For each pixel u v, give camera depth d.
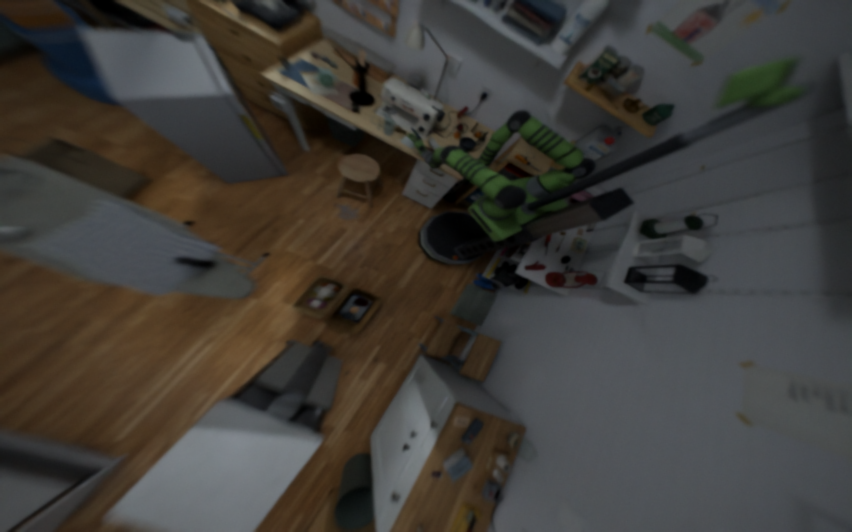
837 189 0.755
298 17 1.257
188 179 1.671
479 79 1.322
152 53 1.005
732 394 0.653
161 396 1.358
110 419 1.281
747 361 0.669
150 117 1.044
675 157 1.305
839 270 0.645
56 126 1.539
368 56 1.331
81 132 1.568
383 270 1.888
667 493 0.632
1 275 1.304
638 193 1.473
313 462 1.470
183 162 1.690
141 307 1.431
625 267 0.992
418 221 2.081
